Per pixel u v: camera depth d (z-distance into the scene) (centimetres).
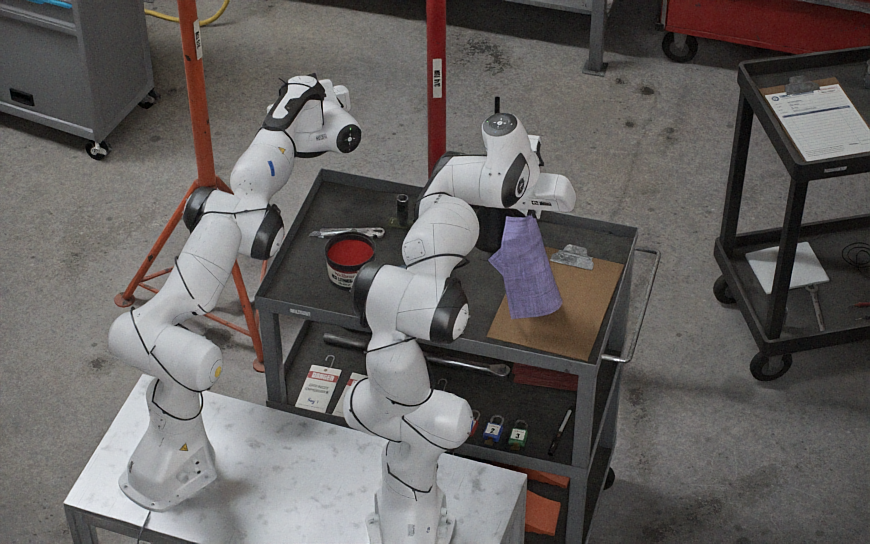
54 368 484.7
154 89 579.1
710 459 460.9
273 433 372.9
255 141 367.8
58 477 455.5
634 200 537.6
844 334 467.4
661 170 548.2
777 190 541.5
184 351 337.4
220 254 344.9
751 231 527.3
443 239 304.9
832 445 464.2
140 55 552.5
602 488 434.0
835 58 455.3
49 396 476.9
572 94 576.8
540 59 591.1
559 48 595.9
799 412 473.1
